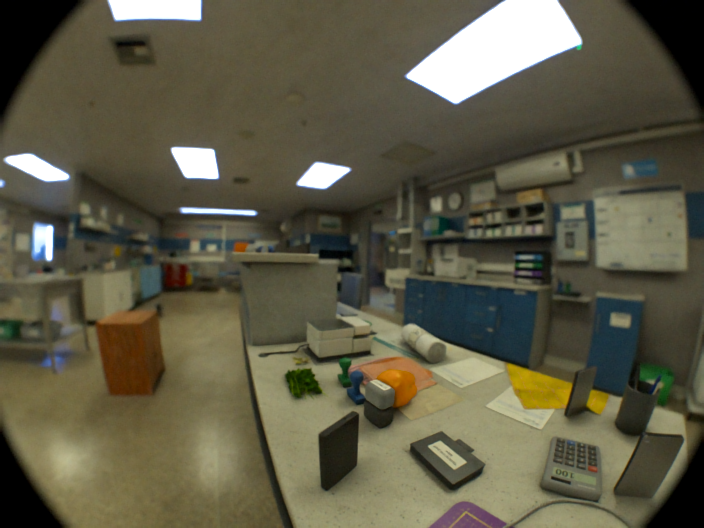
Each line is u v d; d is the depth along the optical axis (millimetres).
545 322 2133
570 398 378
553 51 941
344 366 621
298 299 965
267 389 571
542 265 2100
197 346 2599
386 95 1863
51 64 576
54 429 656
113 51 821
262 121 2267
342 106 2066
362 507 246
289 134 2612
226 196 5250
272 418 450
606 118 1360
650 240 1234
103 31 622
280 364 739
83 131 1547
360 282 1855
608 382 1318
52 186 2572
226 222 7897
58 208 3951
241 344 2868
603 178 1602
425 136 2577
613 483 170
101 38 664
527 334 2023
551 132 1927
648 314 1252
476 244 3179
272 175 4046
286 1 872
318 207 6390
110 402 1149
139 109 1582
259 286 891
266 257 882
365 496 266
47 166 1861
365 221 6031
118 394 1259
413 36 1150
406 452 362
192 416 1301
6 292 884
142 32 790
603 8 451
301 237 6617
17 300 2681
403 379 500
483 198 3026
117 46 803
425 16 969
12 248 2508
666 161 986
